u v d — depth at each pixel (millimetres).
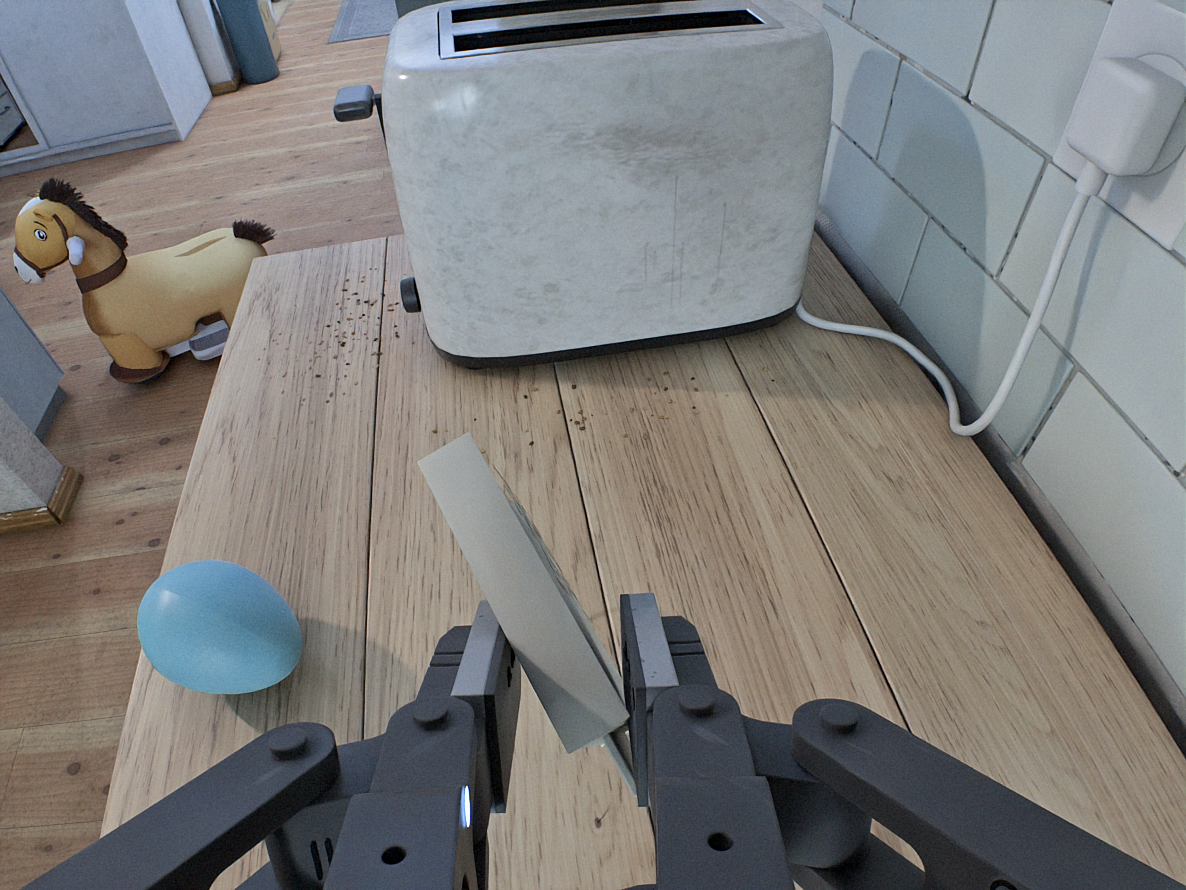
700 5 371
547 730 291
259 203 2504
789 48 329
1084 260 300
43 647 1276
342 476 395
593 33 364
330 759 85
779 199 386
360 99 368
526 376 447
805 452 391
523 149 338
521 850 258
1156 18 234
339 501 383
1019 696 287
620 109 332
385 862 62
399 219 2346
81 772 1105
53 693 1208
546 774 278
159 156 2906
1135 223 268
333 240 2276
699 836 62
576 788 274
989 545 342
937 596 324
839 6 468
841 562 340
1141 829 244
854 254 535
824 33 342
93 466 1613
